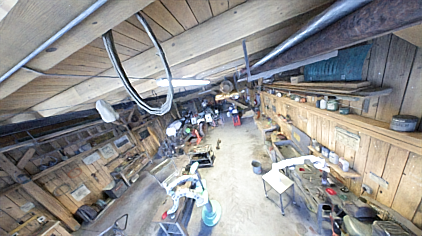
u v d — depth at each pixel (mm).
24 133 2737
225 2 766
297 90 1981
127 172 4797
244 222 2273
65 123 3414
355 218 1282
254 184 3001
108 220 3229
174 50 1033
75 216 3326
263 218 2247
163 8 664
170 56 1060
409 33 772
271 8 797
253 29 862
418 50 816
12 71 473
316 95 1447
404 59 888
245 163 3832
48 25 334
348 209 1305
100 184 4020
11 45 363
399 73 930
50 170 3011
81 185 3569
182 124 8630
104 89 1361
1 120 2047
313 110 1901
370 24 163
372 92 1006
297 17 829
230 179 3378
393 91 989
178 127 7627
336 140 1721
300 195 2318
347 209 1320
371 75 1118
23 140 2364
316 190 1762
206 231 2311
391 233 976
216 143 5765
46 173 2942
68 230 3152
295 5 768
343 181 1763
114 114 1868
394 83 972
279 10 793
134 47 981
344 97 1152
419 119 882
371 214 1207
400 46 893
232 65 2529
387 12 143
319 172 2021
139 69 1172
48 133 2686
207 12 812
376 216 1251
